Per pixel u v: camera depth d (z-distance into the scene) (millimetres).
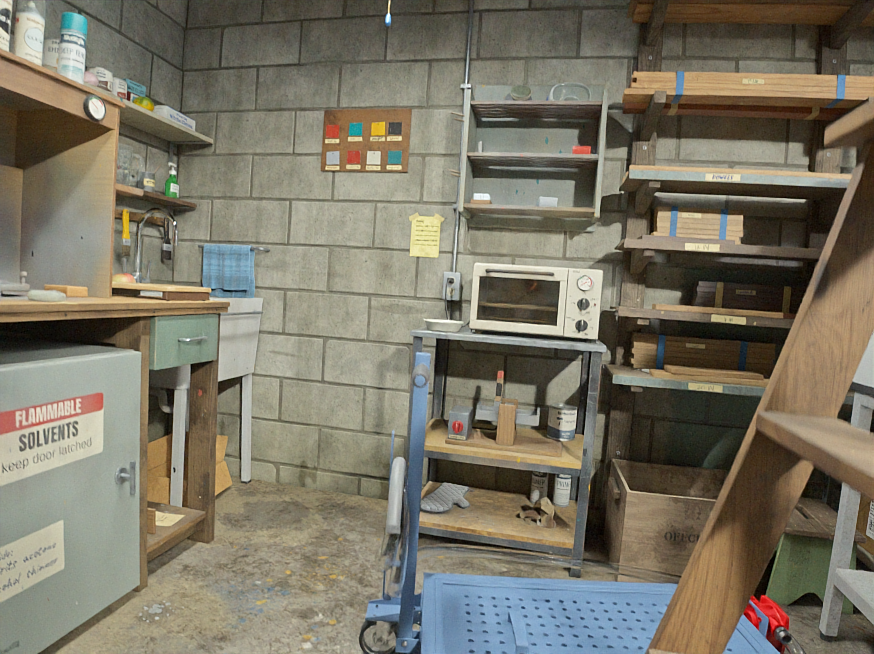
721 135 2054
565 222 2171
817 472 2040
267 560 1812
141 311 1462
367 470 2436
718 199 2069
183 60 2531
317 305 2445
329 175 2401
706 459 2127
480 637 1193
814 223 1959
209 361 1847
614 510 1967
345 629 1468
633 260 2033
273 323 2496
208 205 2538
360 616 1535
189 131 2325
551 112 2084
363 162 2357
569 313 1848
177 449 1999
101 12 2036
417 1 2278
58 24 1859
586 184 2146
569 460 1842
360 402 2426
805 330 531
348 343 2423
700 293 1992
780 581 1698
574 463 1817
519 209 2030
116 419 1409
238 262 2433
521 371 2267
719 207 2070
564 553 1839
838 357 527
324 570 1777
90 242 1565
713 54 2042
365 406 2423
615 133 2137
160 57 2388
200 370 1857
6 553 1110
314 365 2464
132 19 2194
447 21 2255
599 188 1954
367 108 2354
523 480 2289
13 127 1597
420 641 1168
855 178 517
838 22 1847
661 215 2001
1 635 1101
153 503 1910
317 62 2391
